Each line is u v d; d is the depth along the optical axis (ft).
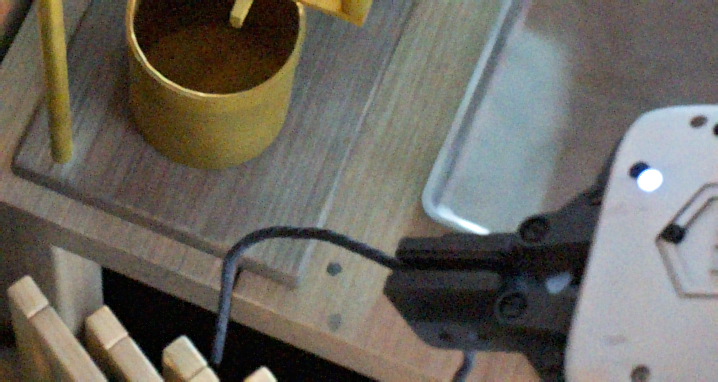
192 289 3.141
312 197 3.100
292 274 3.035
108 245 3.127
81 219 3.143
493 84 3.276
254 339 3.909
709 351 1.483
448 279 1.732
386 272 3.108
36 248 3.353
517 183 3.188
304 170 3.123
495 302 1.713
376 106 3.258
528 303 1.672
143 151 3.133
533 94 3.273
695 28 3.346
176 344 2.886
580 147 3.224
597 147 3.225
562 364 1.625
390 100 3.265
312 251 3.078
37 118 3.159
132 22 2.968
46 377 3.226
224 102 2.867
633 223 1.607
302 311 3.071
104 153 3.130
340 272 3.106
